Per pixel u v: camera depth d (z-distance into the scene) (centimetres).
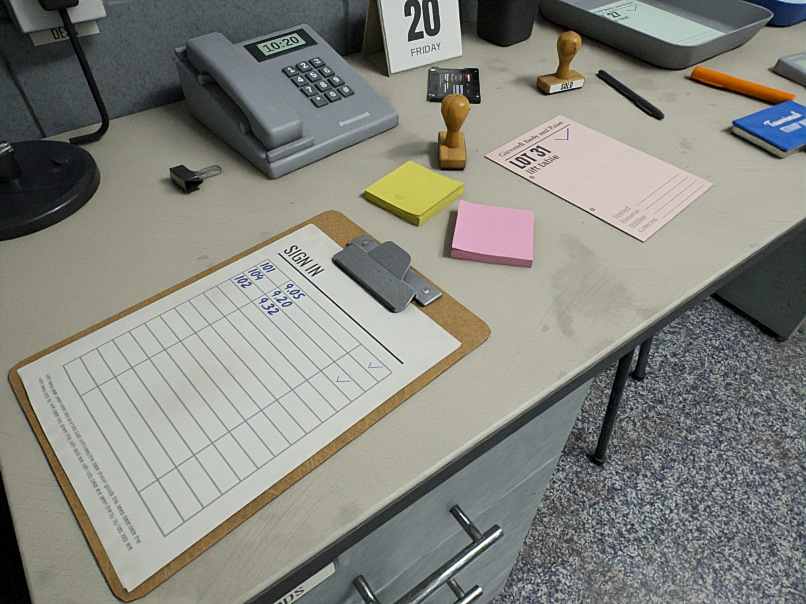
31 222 54.6
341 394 42.1
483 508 55.2
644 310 49.0
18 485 37.2
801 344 144.1
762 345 143.7
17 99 64.5
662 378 136.1
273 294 49.3
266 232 55.8
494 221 55.7
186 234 55.5
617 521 111.6
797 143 65.8
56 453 38.4
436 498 44.8
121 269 51.9
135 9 66.1
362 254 51.7
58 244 54.2
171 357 44.3
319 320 47.2
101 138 67.9
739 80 77.0
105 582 33.1
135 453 38.5
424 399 42.3
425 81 79.6
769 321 144.0
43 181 58.0
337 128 65.7
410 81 79.5
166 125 70.2
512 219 56.0
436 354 44.8
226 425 40.1
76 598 32.5
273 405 41.3
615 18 94.9
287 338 45.8
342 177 62.7
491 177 63.0
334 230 55.7
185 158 65.0
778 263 135.7
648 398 132.0
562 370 44.3
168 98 74.4
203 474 37.5
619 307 49.2
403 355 44.7
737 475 118.7
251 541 34.9
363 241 53.8
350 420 40.5
